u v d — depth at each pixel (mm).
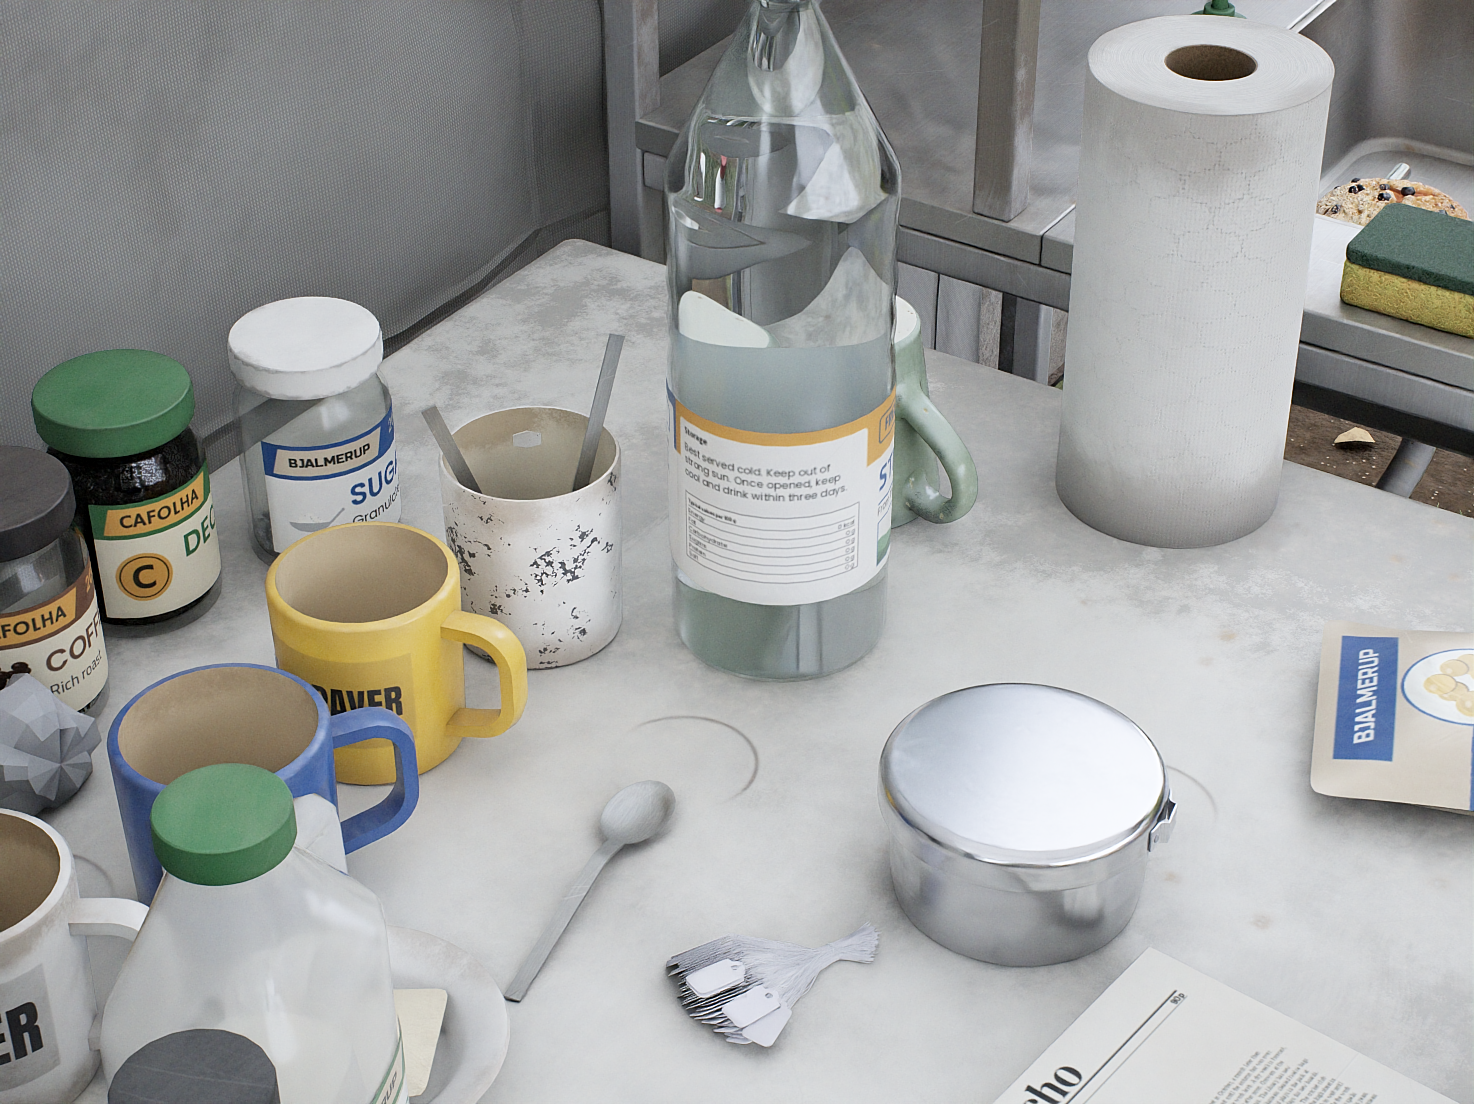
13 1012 928
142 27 1337
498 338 1445
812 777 1130
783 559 1141
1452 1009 1012
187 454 1191
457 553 1174
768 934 1048
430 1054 968
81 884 1075
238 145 1419
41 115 1289
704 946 1025
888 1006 1015
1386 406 1351
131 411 1161
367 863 1085
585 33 1634
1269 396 1240
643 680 1187
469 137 1572
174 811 759
